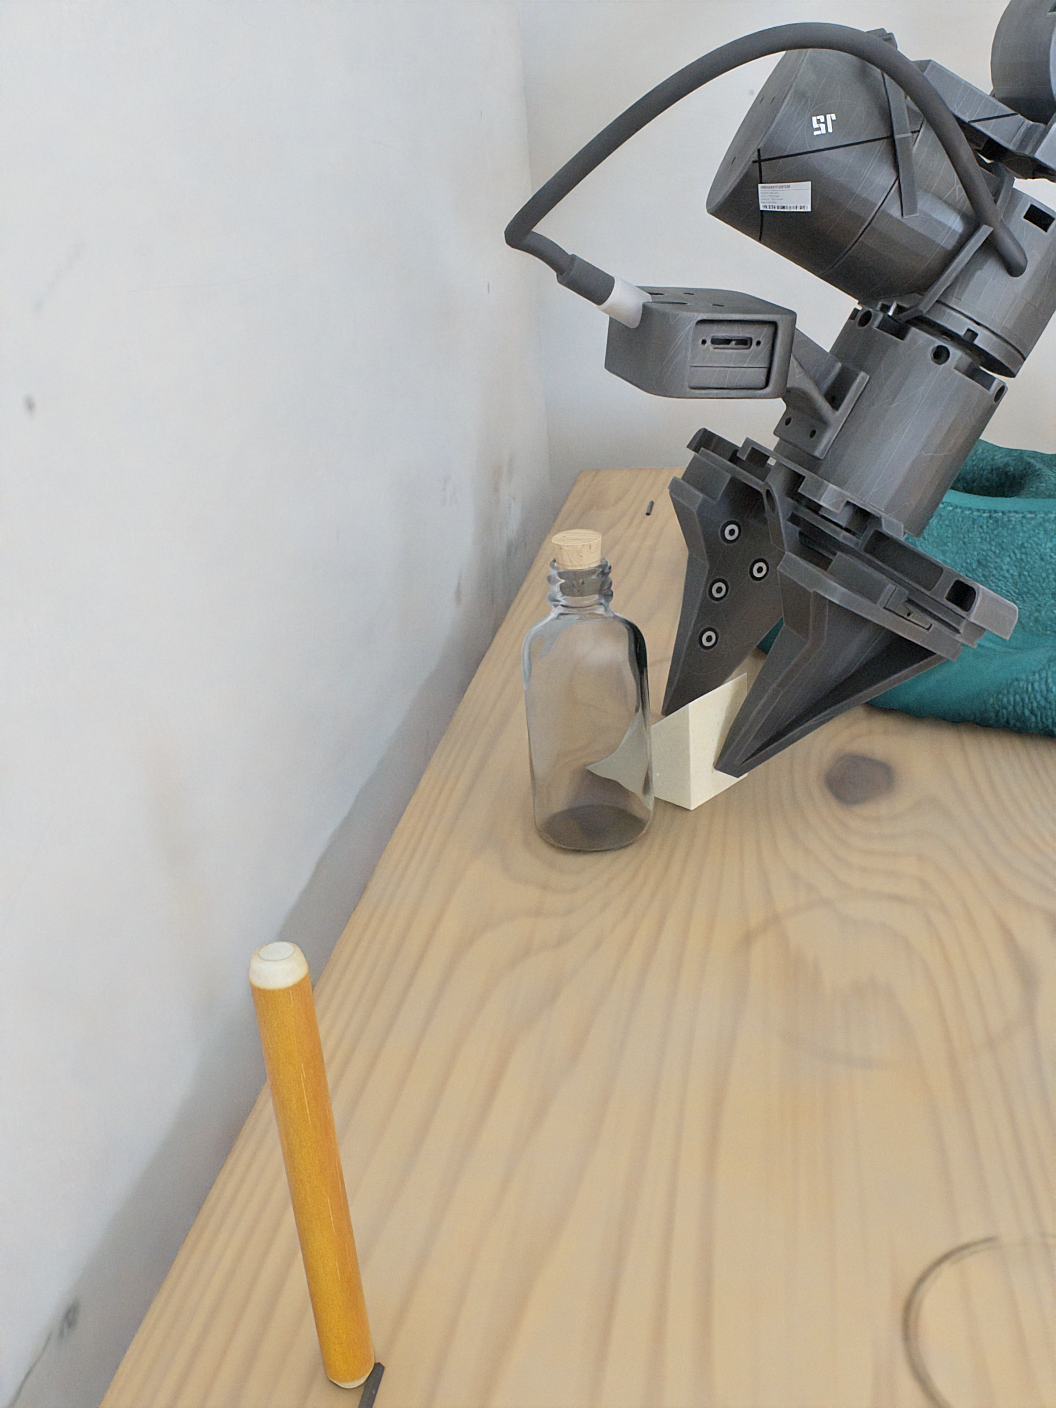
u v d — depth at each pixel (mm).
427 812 480
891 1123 323
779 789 478
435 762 515
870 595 418
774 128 400
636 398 880
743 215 423
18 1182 281
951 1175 307
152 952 342
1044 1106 324
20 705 282
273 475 421
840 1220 297
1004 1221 293
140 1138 335
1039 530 537
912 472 436
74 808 304
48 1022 293
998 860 425
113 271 318
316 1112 237
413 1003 380
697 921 407
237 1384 269
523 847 454
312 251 453
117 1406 265
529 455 839
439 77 615
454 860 449
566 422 894
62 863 298
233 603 391
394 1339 276
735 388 410
